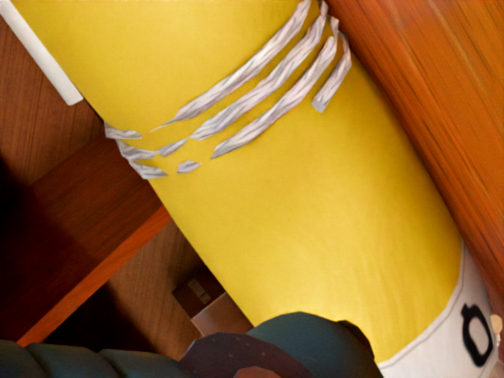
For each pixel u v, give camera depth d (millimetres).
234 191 159
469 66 137
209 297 739
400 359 176
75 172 710
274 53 153
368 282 169
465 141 159
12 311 564
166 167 160
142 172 166
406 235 171
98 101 157
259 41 152
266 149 157
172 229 791
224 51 149
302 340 114
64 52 151
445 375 180
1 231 702
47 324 533
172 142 156
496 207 167
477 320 185
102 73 150
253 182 158
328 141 161
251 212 161
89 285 543
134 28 145
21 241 657
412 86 164
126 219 577
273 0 153
